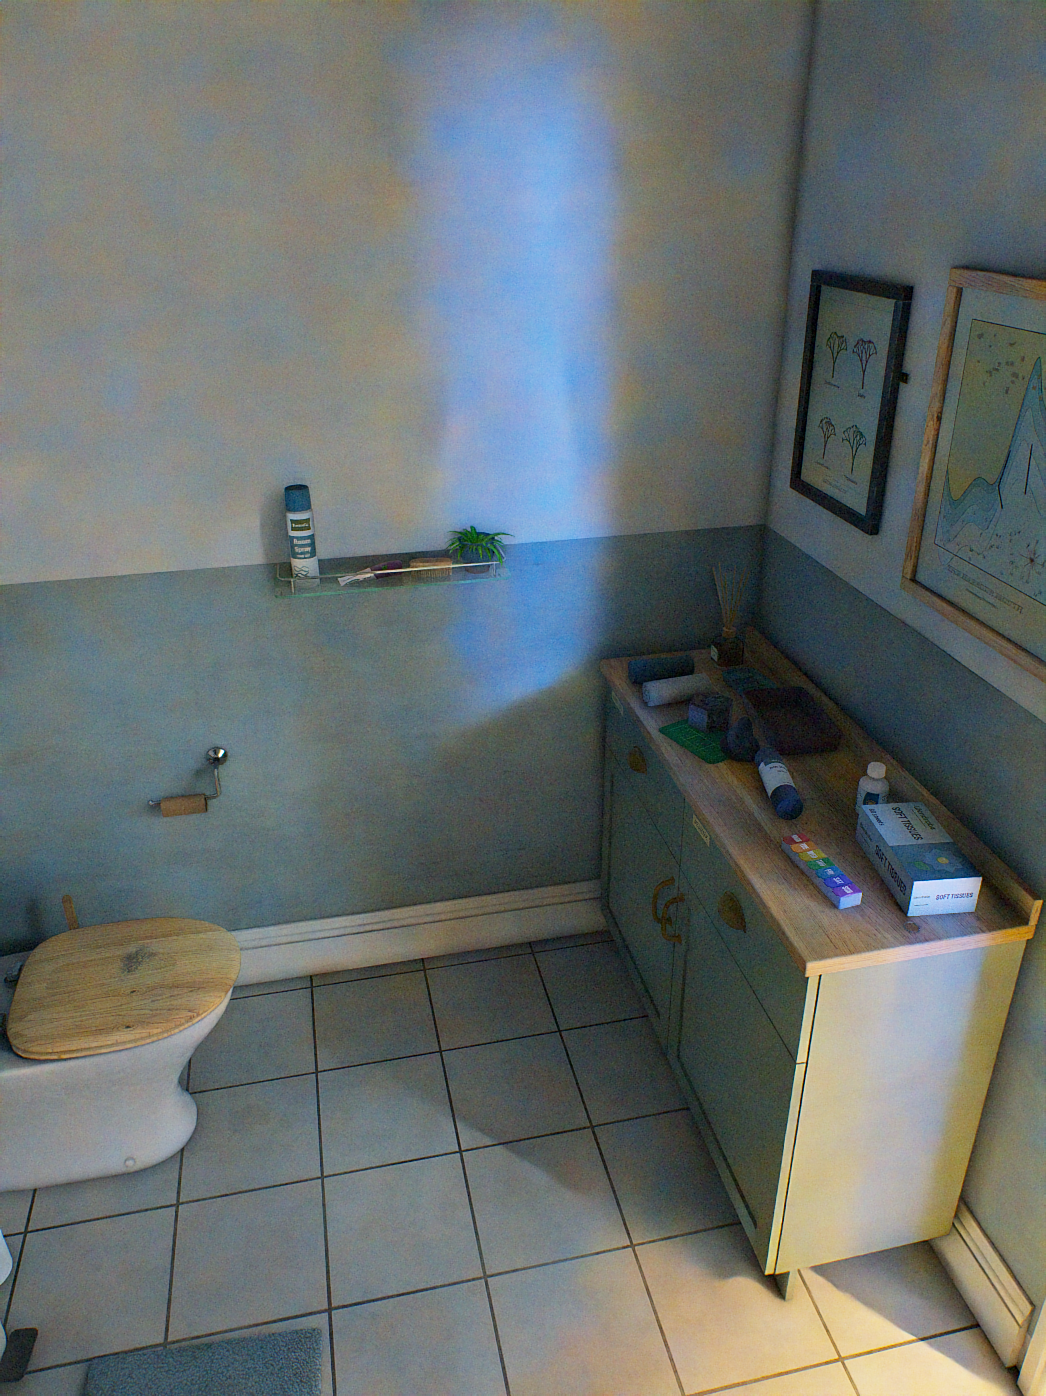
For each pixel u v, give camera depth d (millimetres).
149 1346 1937
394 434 2270
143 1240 2129
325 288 2113
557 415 2329
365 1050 2588
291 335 2137
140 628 2334
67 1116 2180
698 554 2554
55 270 1995
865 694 2170
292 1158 2305
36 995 2122
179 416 2159
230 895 2689
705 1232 2135
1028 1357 1818
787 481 2419
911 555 1909
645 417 2375
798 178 2218
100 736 2425
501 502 2389
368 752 2595
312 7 1901
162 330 2081
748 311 2320
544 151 2090
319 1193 2225
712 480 2478
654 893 2252
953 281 1705
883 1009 1698
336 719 2537
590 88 2058
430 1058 2563
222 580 2327
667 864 2280
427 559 2333
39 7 1815
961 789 1872
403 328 2179
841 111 2025
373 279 2125
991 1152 1895
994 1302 1900
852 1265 2067
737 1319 1972
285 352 2149
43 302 2014
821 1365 1895
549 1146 2328
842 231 2069
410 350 2201
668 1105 2427
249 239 2044
